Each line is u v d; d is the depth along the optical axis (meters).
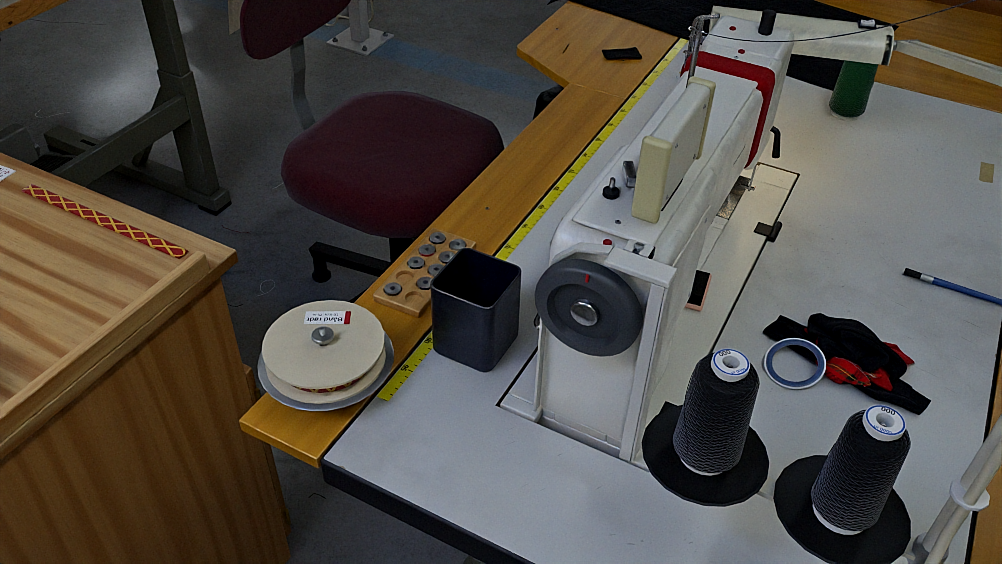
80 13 3.364
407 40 3.269
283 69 3.082
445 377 0.993
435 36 3.298
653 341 0.789
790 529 0.695
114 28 3.279
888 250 1.184
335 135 1.871
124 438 1.137
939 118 1.444
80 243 1.182
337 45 3.208
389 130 1.896
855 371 0.988
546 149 1.345
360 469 0.897
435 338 1.000
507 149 1.342
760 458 0.748
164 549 1.299
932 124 1.429
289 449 0.922
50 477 1.043
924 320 1.083
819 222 1.226
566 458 0.914
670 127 0.753
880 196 1.276
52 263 1.150
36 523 1.048
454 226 1.198
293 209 2.486
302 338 0.949
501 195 1.254
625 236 0.788
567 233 0.812
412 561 1.677
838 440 0.662
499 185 1.272
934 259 1.172
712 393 0.670
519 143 1.356
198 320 1.192
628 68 1.543
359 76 3.059
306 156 1.806
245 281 2.255
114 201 1.253
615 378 0.879
